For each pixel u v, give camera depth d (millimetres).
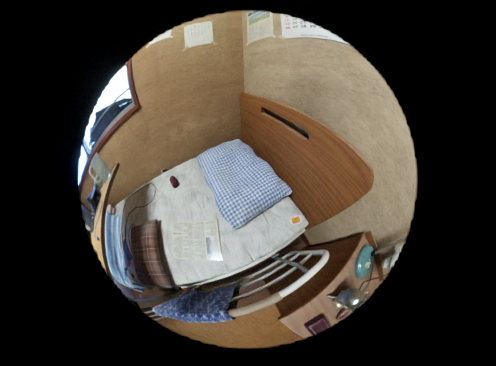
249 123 676
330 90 189
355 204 267
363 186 183
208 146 866
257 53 293
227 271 346
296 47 138
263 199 458
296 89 306
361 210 239
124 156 417
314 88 237
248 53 331
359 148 200
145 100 303
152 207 513
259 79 438
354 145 215
